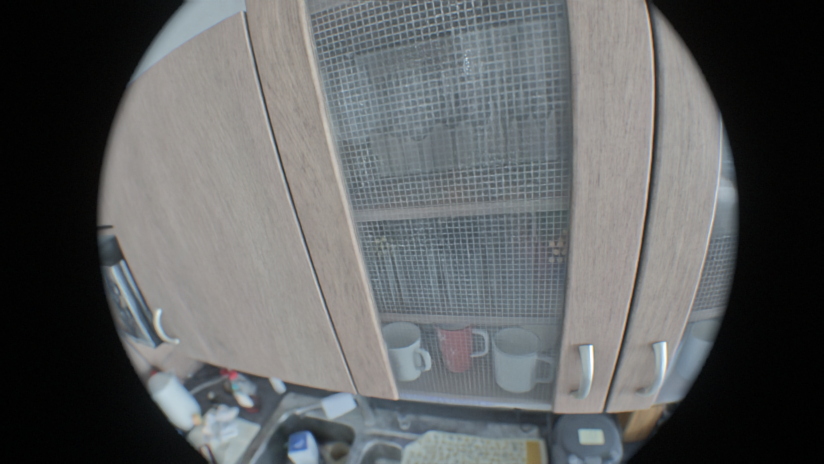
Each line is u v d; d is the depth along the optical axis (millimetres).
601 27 233
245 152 378
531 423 859
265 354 558
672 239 288
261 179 389
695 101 232
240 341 564
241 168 390
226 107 358
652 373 360
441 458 801
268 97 339
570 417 738
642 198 282
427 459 804
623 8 221
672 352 340
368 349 470
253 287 482
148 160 436
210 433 914
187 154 406
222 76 342
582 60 249
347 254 402
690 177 260
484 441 825
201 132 384
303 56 310
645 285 316
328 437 1029
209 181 415
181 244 493
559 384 405
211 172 407
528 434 824
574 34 242
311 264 430
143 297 654
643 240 305
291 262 435
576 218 308
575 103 266
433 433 876
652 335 338
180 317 602
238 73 336
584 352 361
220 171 402
